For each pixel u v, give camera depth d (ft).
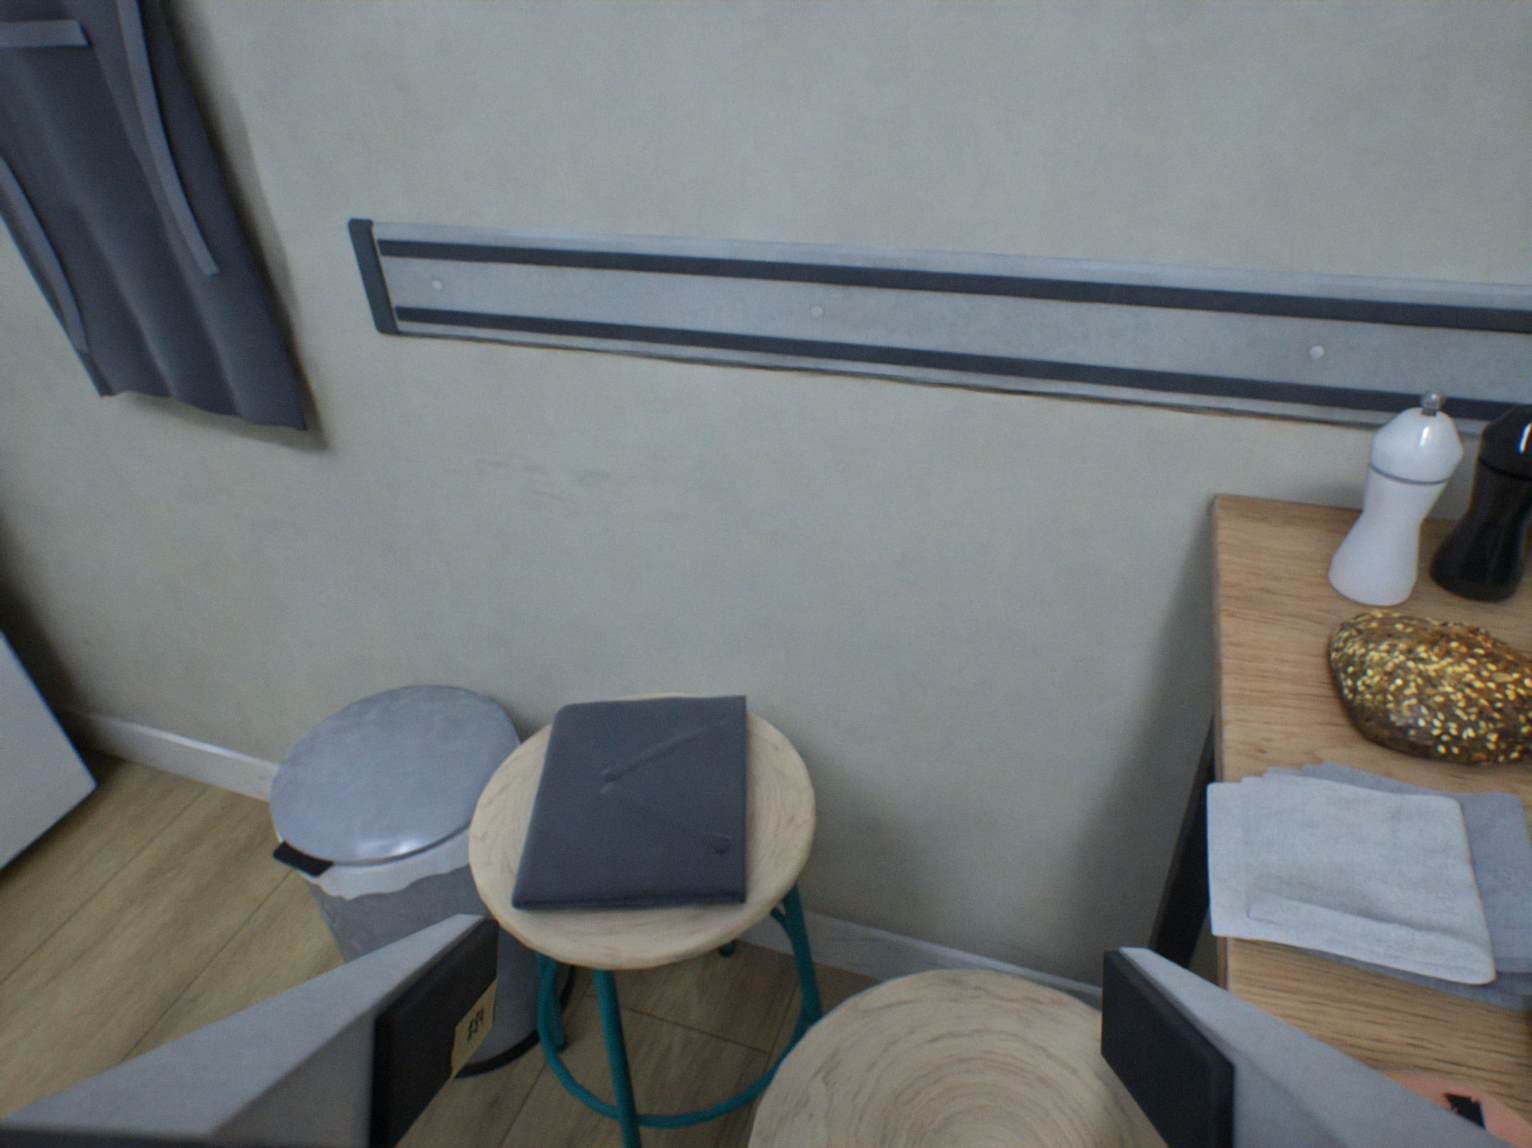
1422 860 1.440
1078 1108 2.141
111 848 4.852
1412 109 1.895
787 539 2.997
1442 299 2.018
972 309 2.373
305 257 3.038
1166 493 2.500
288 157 2.856
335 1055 0.269
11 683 4.510
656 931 2.579
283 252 3.057
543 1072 3.809
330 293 3.083
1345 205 2.021
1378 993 1.330
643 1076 3.776
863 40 2.165
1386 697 1.670
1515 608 1.970
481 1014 0.373
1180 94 2.015
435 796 3.201
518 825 2.897
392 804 3.171
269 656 4.341
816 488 2.859
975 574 2.833
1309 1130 0.243
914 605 2.969
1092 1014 2.320
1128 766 3.025
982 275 2.317
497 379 3.042
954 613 2.934
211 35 2.721
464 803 3.206
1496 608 1.974
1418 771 1.643
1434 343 2.068
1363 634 1.804
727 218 2.501
